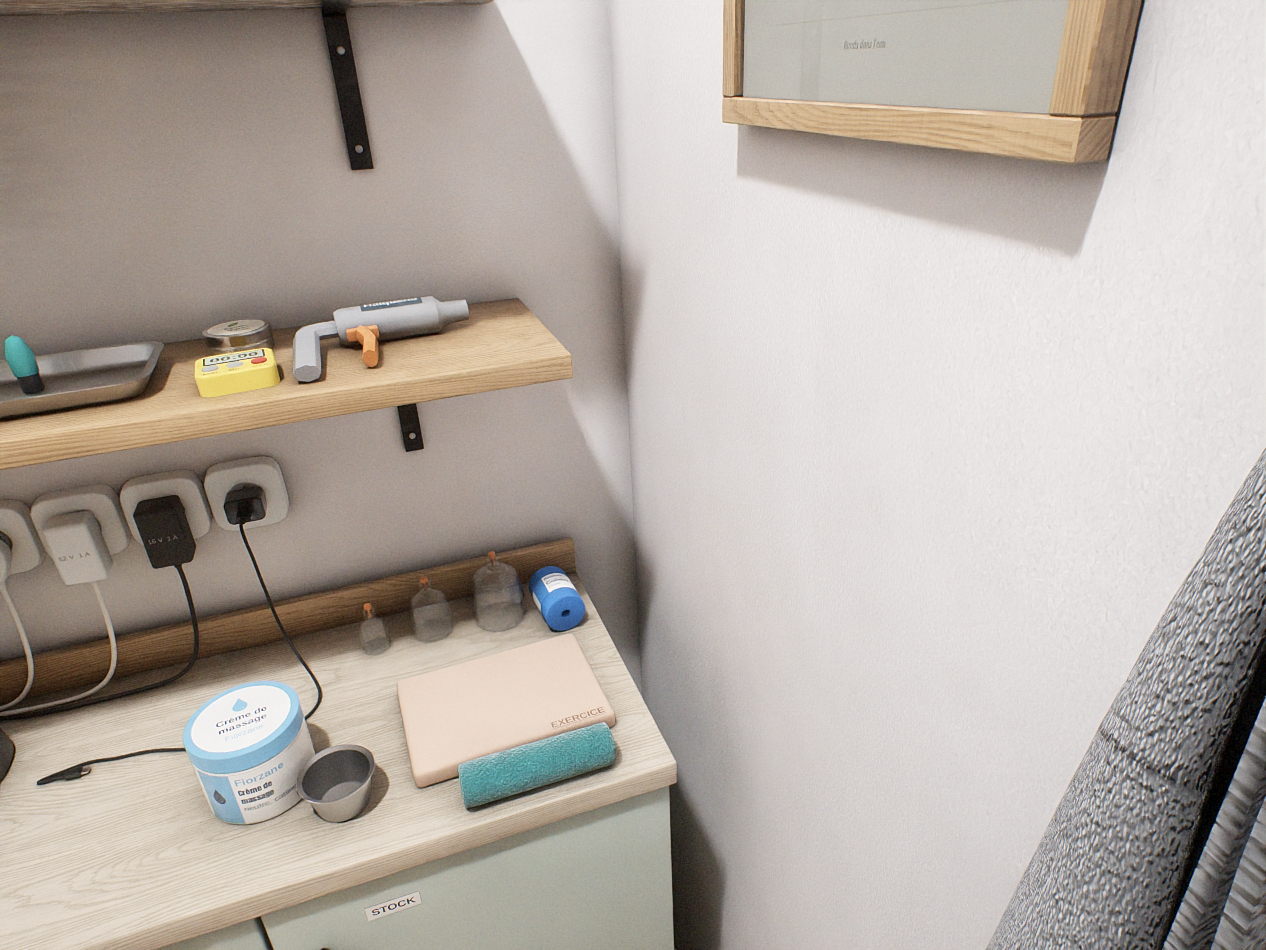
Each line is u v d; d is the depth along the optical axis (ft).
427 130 2.766
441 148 2.804
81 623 3.082
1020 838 1.550
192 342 2.759
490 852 2.549
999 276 1.328
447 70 2.709
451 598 3.486
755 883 3.084
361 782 2.601
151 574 3.094
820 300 1.859
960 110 1.250
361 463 3.188
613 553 3.789
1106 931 0.665
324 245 2.809
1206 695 0.584
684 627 3.318
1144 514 1.153
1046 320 1.253
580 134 2.941
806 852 2.556
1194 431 1.058
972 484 1.487
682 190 2.487
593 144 2.971
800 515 2.157
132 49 2.406
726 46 1.906
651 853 2.820
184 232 2.651
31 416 2.193
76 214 2.531
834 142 1.691
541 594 3.268
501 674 2.945
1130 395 1.138
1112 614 1.241
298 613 3.271
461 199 2.897
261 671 3.128
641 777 2.604
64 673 3.049
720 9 2.044
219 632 3.190
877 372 1.702
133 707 2.978
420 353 2.541
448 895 2.567
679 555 3.200
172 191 2.591
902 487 1.696
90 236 2.568
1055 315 1.235
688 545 3.073
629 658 4.102
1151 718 0.628
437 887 2.535
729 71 1.916
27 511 2.830
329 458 3.136
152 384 2.386
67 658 3.028
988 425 1.418
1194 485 1.073
